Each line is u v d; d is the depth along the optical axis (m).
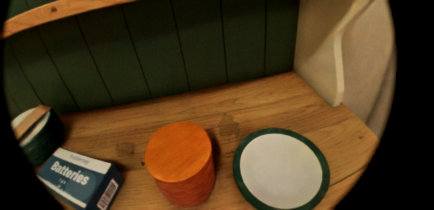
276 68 0.558
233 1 0.446
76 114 0.532
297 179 0.269
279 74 0.563
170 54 0.491
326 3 0.368
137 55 0.480
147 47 0.474
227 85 0.555
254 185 0.272
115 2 0.209
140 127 0.451
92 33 0.438
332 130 0.349
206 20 0.460
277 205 0.235
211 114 0.456
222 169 0.324
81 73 0.484
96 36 0.443
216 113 0.457
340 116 0.375
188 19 0.453
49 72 0.469
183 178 0.227
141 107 0.523
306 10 0.444
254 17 0.472
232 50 0.509
